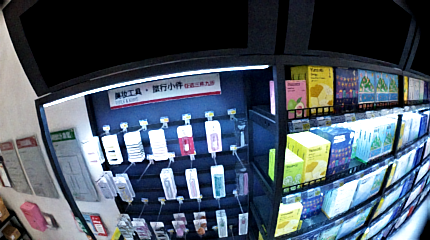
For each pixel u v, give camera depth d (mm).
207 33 402
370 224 748
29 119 847
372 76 502
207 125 677
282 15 392
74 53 375
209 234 1119
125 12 333
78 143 917
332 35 401
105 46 385
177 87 844
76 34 338
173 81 835
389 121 580
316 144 568
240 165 734
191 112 885
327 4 330
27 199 1041
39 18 263
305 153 575
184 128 678
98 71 427
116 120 875
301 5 340
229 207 1031
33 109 832
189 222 1052
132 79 452
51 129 881
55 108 848
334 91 520
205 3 345
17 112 821
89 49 379
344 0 309
